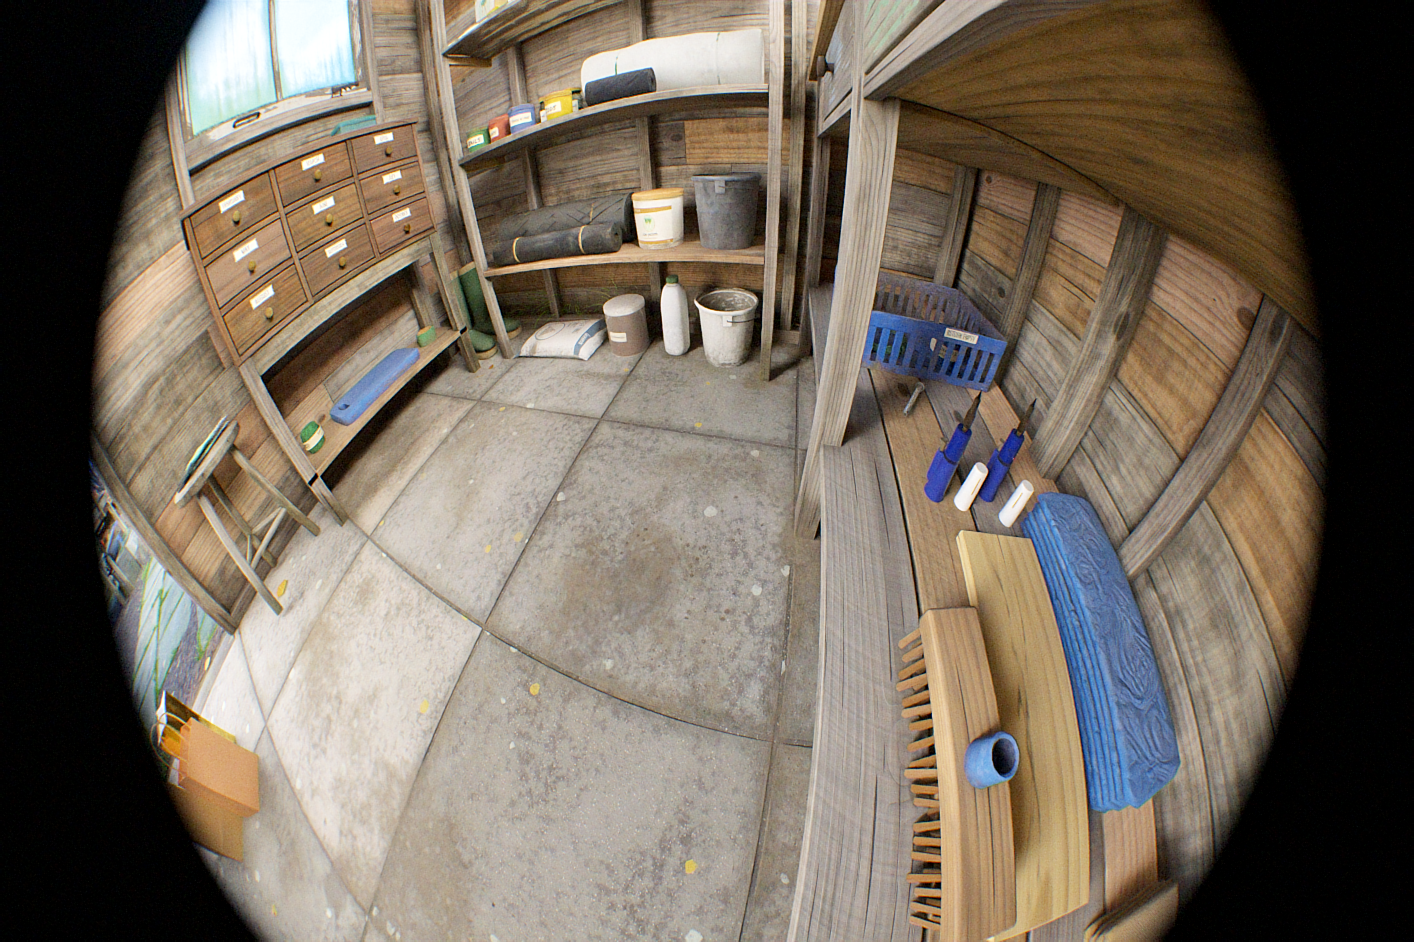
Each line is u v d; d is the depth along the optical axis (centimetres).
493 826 29.0
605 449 87.9
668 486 78.4
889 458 48.9
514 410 102.4
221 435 27.4
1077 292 38.9
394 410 107.2
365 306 88.0
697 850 30.7
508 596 58.0
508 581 60.5
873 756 22.5
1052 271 45.9
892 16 12.9
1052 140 15.1
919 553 36.9
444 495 76.3
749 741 41.7
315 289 49.4
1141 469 24.2
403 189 70.9
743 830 32.5
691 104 75.1
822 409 48.3
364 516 69.0
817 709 27.1
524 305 149.1
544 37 75.3
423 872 19.6
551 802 33.7
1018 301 55.8
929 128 33.4
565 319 143.3
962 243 85.5
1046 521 31.7
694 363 116.8
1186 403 15.6
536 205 113.1
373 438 95.8
